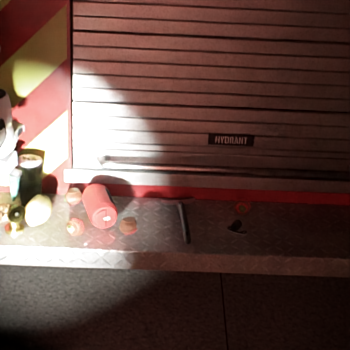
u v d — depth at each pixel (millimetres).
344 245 2349
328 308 3014
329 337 2877
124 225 2302
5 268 3119
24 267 3131
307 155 2479
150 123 2425
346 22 2302
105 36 2307
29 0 2231
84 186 2499
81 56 2334
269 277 3157
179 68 2353
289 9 2283
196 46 2323
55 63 2315
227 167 2431
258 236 2366
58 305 2950
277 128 2436
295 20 2298
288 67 2355
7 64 2315
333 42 2327
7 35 2276
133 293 3030
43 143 2430
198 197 2521
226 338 2849
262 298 3044
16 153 2445
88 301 2977
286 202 2532
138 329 2861
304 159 2474
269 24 2307
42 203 2314
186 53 2333
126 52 2329
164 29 2306
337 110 2419
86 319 2892
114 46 2324
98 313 2923
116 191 2508
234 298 3036
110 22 2295
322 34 2317
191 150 2467
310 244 2345
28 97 2362
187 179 2489
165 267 2298
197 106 2406
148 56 2335
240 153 2473
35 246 2267
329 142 2459
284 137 2452
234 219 2436
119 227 2368
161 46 2322
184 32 2311
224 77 2367
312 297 3065
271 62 2347
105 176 2482
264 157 2469
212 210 2472
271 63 2349
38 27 2266
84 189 2504
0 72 2326
